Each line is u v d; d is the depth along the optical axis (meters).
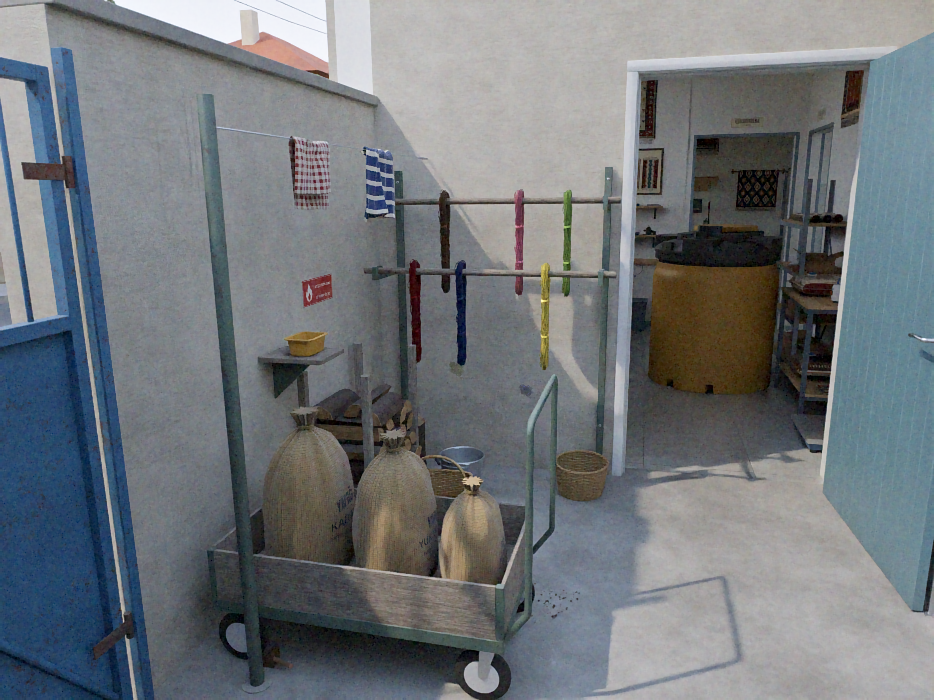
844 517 3.251
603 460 3.655
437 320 3.892
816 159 7.152
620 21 3.332
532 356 3.801
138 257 2.041
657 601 2.650
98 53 1.859
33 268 1.865
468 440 4.005
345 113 3.382
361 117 3.572
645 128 7.573
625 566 2.899
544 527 3.244
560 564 2.920
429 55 3.588
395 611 2.105
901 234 2.738
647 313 8.010
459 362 3.467
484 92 3.560
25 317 1.908
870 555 2.943
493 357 3.858
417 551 2.228
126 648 2.040
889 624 2.495
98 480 1.904
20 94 1.758
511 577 2.123
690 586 2.748
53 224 1.735
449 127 3.643
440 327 3.897
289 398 2.965
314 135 3.079
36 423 1.733
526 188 3.613
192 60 2.240
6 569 1.668
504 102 3.546
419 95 3.645
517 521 2.540
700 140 10.620
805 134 7.216
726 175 10.647
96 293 1.845
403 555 2.196
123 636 2.020
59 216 1.738
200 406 2.363
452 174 3.692
